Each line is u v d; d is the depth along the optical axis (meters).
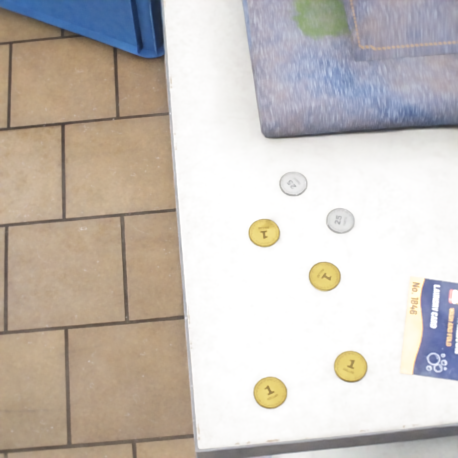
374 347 0.817
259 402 0.796
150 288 1.729
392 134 0.913
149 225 1.787
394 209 0.877
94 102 1.913
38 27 2.003
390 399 0.796
